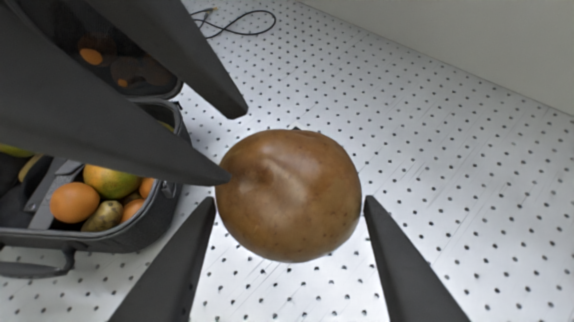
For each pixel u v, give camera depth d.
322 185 0.169
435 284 0.137
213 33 0.757
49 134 0.089
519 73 0.539
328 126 0.555
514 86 0.559
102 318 0.400
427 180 0.476
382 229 0.164
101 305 0.409
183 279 0.142
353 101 0.585
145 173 0.123
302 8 0.789
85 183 0.409
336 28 0.726
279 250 0.172
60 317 0.405
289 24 0.752
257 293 0.401
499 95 0.563
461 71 0.608
